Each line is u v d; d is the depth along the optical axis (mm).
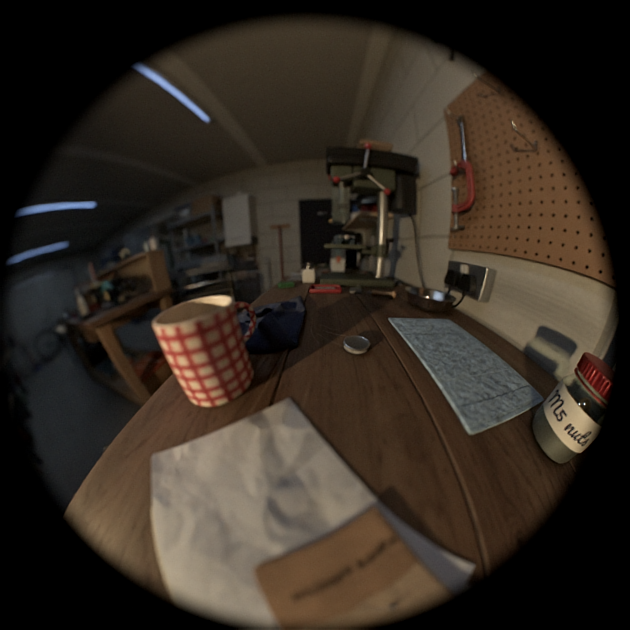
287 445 106
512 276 181
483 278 239
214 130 754
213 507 57
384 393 149
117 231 2013
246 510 60
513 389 102
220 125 715
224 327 128
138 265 863
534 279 129
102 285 565
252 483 77
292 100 573
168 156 860
